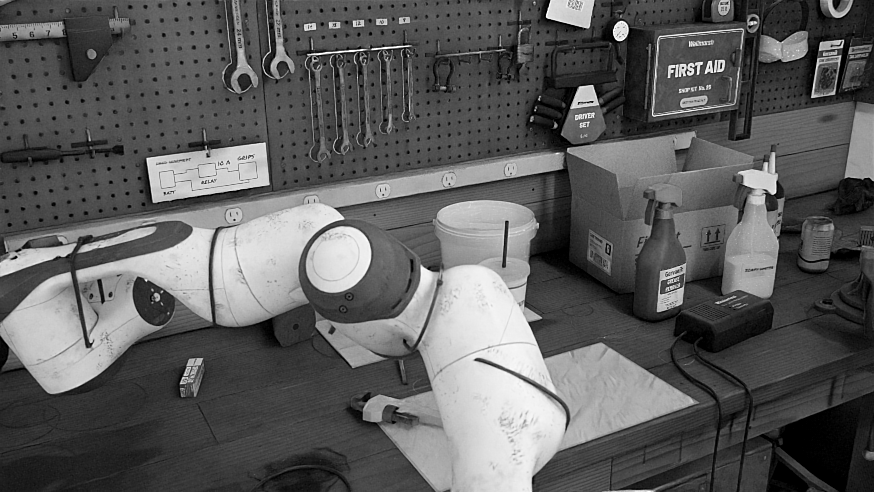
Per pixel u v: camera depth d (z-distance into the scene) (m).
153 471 1.262
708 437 1.473
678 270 1.683
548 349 1.604
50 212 1.511
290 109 1.661
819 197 2.460
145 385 1.504
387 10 1.692
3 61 1.403
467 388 0.759
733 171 1.796
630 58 1.992
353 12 1.660
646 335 1.650
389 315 0.793
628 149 2.014
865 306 1.538
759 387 1.462
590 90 1.928
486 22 1.805
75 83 1.465
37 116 1.453
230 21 1.555
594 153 1.984
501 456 0.720
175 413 1.414
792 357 1.556
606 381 1.483
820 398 1.599
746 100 2.186
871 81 2.383
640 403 1.413
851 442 2.693
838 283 1.870
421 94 1.785
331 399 1.447
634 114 2.015
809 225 1.896
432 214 1.891
